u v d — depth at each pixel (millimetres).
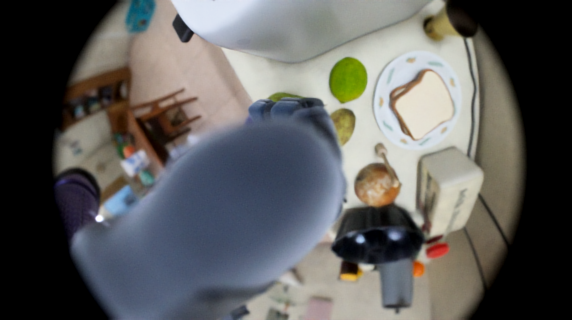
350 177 303
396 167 250
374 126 225
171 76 1205
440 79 116
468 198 125
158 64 1144
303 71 212
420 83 134
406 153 227
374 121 220
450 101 124
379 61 162
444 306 189
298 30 79
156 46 990
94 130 1563
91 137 1582
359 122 231
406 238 311
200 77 1126
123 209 2746
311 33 91
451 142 173
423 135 171
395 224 227
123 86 1483
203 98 1264
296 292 1544
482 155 137
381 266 430
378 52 155
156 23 792
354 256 386
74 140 1039
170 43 946
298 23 69
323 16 67
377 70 171
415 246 261
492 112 88
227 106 1238
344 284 1377
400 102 161
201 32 57
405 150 224
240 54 220
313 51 149
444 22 59
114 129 760
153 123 1058
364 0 52
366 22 93
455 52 94
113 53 819
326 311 1117
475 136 140
